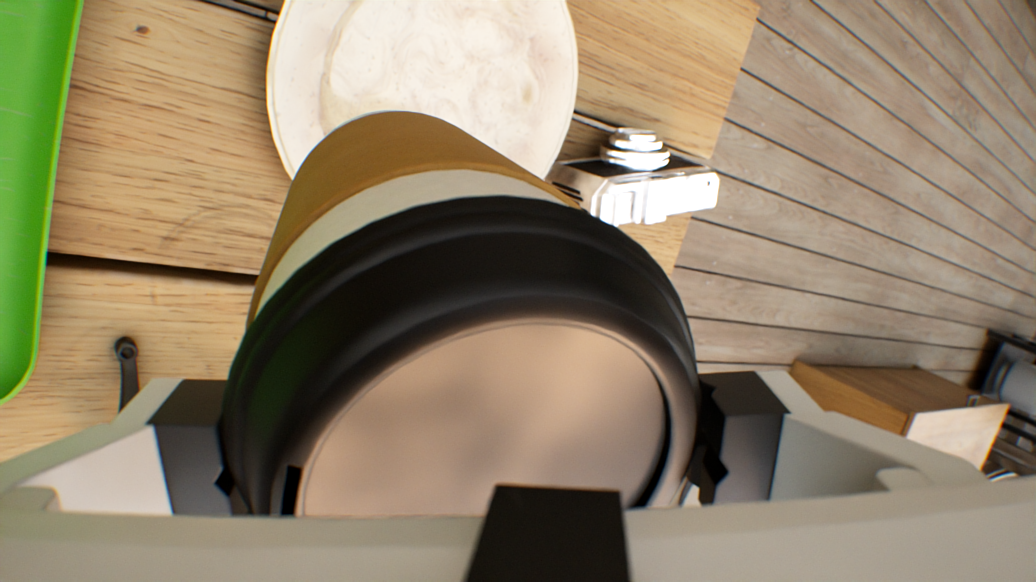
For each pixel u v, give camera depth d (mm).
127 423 86
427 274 76
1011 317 3932
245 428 82
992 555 52
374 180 100
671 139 545
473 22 403
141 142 323
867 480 85
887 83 2141
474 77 416
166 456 88
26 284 298
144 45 308
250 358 81
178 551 50
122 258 336
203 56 327
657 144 474
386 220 81
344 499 82
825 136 2018
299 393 73
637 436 96
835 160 2095
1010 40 2658
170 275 358
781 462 96
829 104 1976
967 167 2762
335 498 82
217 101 338
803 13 1767
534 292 76
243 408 82
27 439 332
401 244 79
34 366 305
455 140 122
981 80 2590
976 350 3679
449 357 78
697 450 108
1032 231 3656
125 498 83
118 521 54
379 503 85
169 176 337
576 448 93
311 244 91
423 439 83
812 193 2074
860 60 2003
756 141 1823
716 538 55
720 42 541
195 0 316
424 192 92
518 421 87
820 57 1875
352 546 53
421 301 73
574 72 443
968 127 2645
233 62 336
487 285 75
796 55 1807
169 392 95
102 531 52
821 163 2053
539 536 52
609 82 488
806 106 1926
